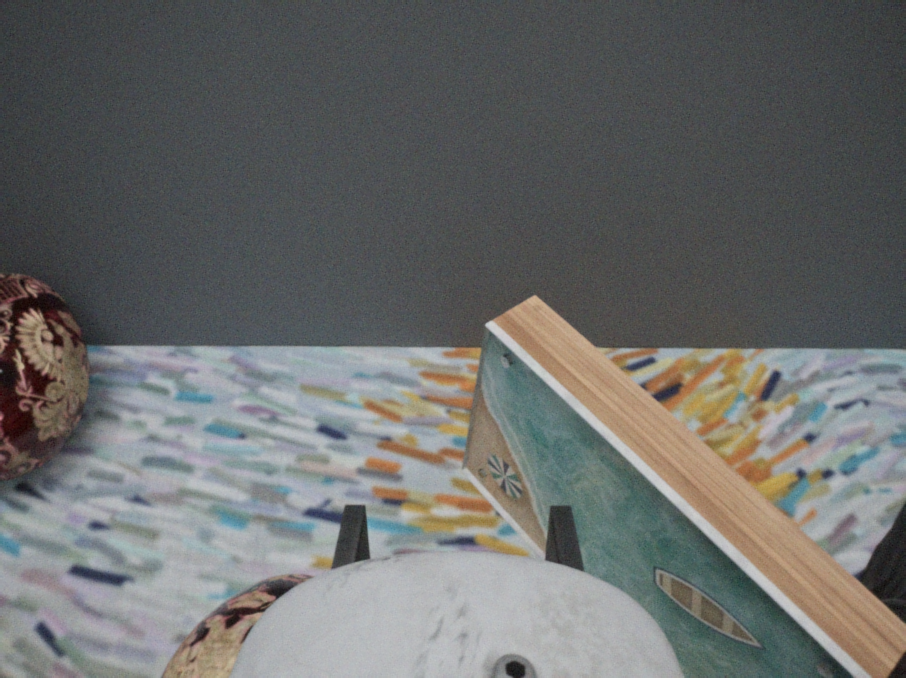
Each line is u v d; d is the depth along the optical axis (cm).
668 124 24.3
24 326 24.9
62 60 21.1
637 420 19.9
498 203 27.0
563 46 21.8
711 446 31.3
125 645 24.0
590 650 8.7
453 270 29.9
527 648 8.5
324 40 21.3
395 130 24.1
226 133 23.8
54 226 26.7
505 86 22.9
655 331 33.9
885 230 28.9
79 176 24.8
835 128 24.6
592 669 8.5
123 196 25.7
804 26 21.3
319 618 9.4
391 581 9.7
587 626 9.1
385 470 29.5
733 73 22.7
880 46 21.9
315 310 31.5
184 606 25.1
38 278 28.9
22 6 19.6
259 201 26.3
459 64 22.2
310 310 31.5
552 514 13.0
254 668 9.2
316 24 20.9
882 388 34.2
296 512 27.9
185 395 31.3
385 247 28.6
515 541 27.7
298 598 10.1
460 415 31.6
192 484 28.4
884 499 29.9
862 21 21.2
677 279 30.9
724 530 17.7
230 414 30.8
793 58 22.3
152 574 25.8
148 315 31.2
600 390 20.5
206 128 23.6
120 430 29.8
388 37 21.3
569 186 26.5
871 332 34.8
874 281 31.6
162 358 32.6
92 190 25.4
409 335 33.3
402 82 22.6
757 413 32.7
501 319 22.1
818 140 25.0
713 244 29.2
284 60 21.8
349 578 10.0
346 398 31.8
